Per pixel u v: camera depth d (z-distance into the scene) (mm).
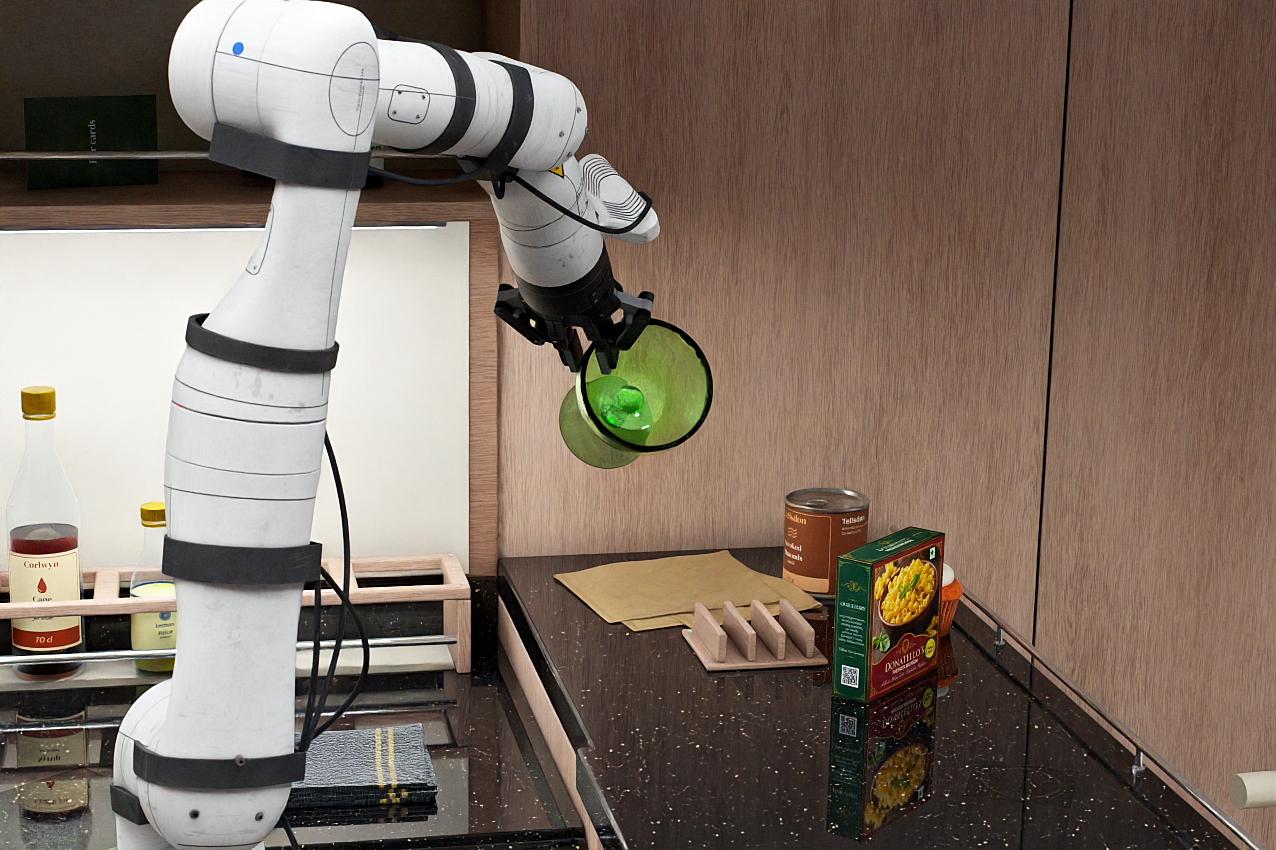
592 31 2319
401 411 2357
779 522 2480
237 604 1313
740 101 2366
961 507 2519
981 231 2452
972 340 2478
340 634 1403
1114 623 2589
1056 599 2568
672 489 2447
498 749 2090
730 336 2421
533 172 1643
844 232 2421
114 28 2211
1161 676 2617
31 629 2224
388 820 1924
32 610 2189
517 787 2001
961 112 2417
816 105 2384
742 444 2451
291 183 1269
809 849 1685
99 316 2274
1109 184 2469
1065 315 2493
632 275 2385
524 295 1758
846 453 2478
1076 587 2569
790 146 2388
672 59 2342
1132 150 2465
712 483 2454
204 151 2023
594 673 2060
